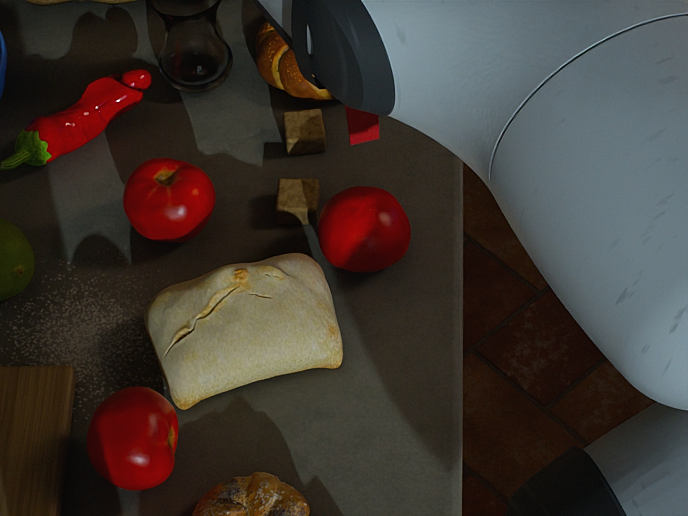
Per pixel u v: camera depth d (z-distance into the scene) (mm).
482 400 2114
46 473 991
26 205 1162
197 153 1188
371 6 554
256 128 1202
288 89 1206
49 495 981
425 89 558
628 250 488
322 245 1090
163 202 1088
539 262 532
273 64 1212
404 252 1090
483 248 2285
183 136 1200
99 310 1096
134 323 1088
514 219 538
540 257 528
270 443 1021
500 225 2309
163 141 1198
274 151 1186
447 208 1143
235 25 1278
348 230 1070
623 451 538
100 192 1167
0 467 995
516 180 527
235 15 1286
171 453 979
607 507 520
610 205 493
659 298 482
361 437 1021
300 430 1026
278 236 1132
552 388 2121
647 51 503
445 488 994
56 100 1232
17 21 1294
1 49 1223
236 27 1276
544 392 2118
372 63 560
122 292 1106
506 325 2192
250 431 1027
